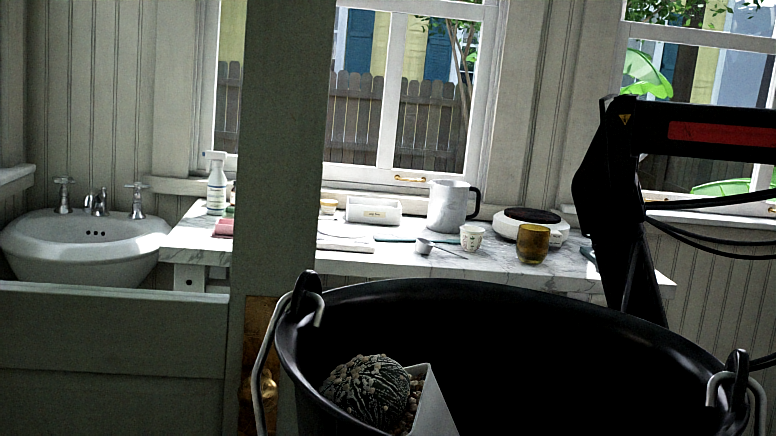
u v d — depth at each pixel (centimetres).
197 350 102.9
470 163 231.7
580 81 223.3
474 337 65.9
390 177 230.9
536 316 65.1
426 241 186.6
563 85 225.5
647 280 71.8
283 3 94.1
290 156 98.4
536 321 65.1
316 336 56.4
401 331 64.1
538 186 231.8
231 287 101.5
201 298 102.8
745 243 79.7
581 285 178.4
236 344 103.3
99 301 100.0
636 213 72.2
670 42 228.1
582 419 62.8
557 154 230.0
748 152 68.2
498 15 221.1
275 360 104.1
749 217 240.9
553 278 177.5
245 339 103.0
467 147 231.6
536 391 65.1
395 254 181.7
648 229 232.6
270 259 101.2
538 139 228.5
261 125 97.1
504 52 219.9
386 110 226.3
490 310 65.8
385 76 224.4
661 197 238.5
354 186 230.7
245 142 97.4
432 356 65.5
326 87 96.9
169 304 101.1
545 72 224.2
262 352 53.3
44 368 101.2
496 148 226.0
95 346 101.3
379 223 210.7
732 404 45.9
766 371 251.6
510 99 223.0
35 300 99.1
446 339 65.7
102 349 101.5
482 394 66.3
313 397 42.3
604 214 71.9
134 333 101.5
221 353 103.4
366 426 39.7
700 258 240.8
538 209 216.5
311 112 97.4
